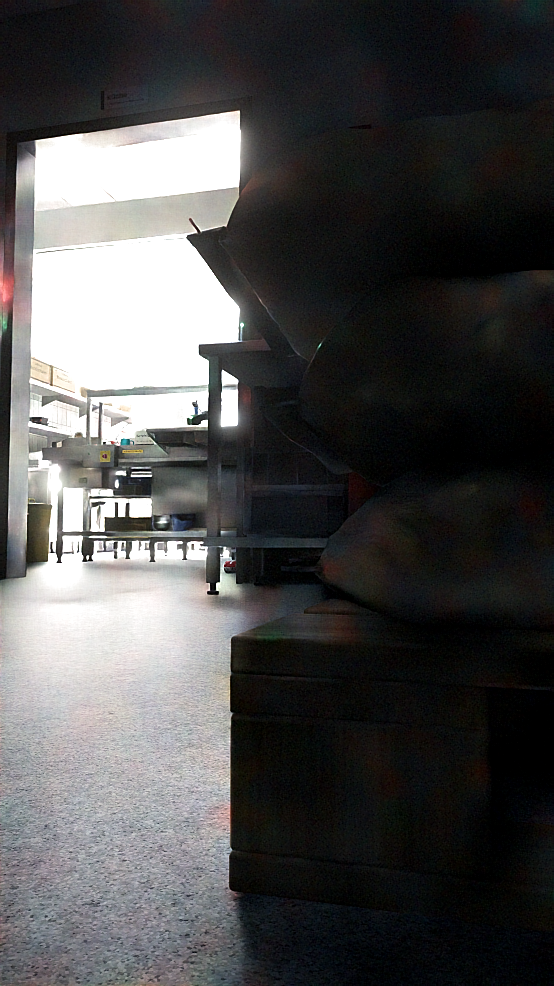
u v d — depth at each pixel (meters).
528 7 3.218
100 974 0.363
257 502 2.875
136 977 0.361
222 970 0.367
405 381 0.483
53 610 2.137
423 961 0.375
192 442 5.449
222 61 3.567
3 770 0.678
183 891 0.448
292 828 0.440
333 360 0.506
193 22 3.618
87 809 0.582
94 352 10.405
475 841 0.414
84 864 0.484
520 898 0.406
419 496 0.507
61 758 0.715
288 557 3.349
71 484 5.932
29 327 3.909
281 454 2.862
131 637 1.574
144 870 0.476
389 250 0.530
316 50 3.451
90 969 0.367
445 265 0.552
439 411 0.478
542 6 3.203
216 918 0.417
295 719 0.444
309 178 0.534
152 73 3.658
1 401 3.763
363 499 0.842
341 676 0.438
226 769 0.684
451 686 0.422
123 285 9.774
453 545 0.481
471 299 0.495
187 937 0.397
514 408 0.479
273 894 0.441
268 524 2.859
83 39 3.768
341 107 3.405
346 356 0.500
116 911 0.424
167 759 0.713
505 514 0.475
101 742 0.771
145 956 0.379
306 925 0.410
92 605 2.297
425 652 0.426
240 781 0.449
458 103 3.271
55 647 1.427
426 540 0.489
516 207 0.504
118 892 0.447
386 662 0.431
